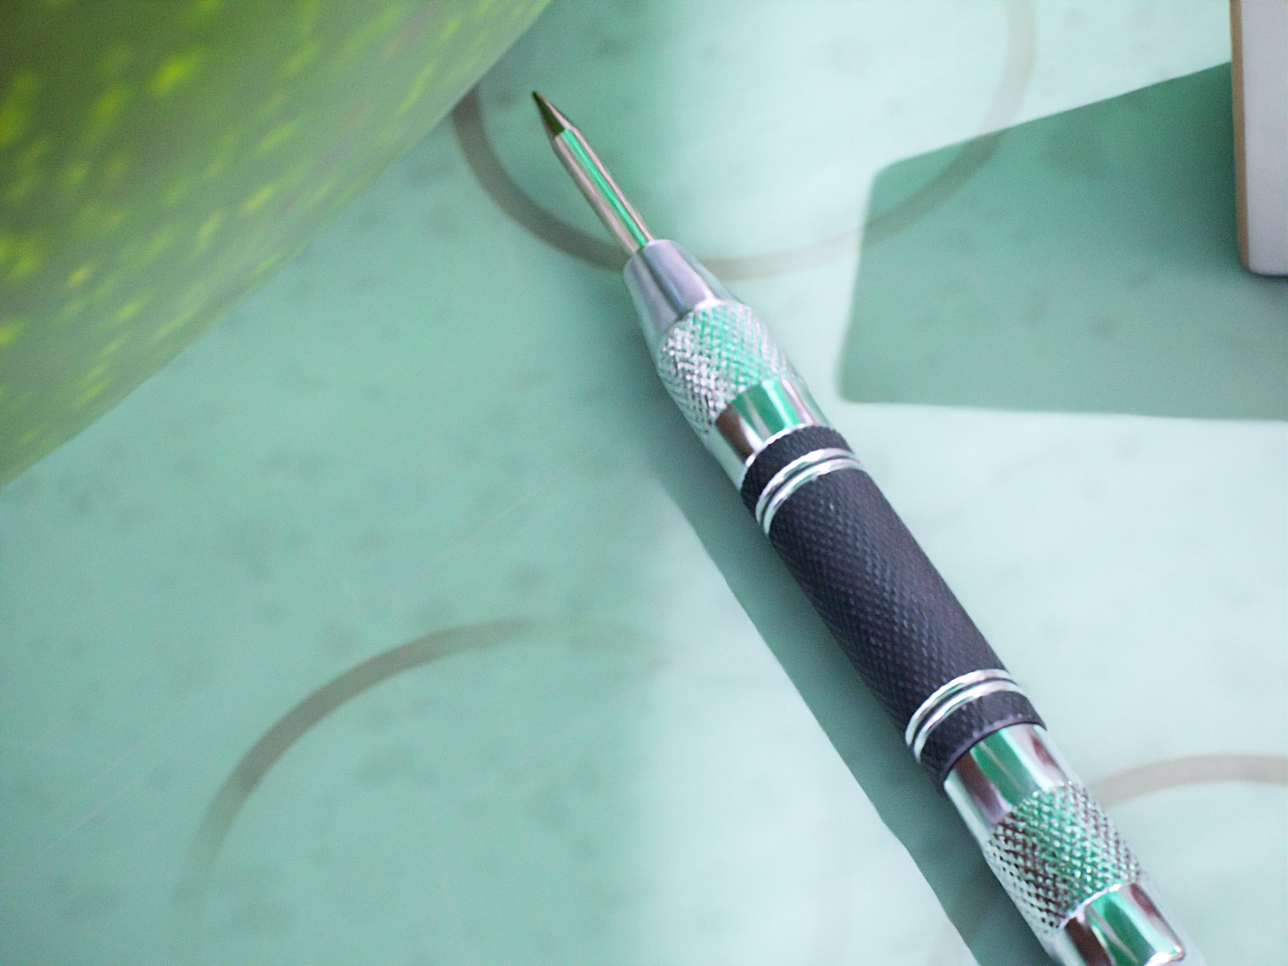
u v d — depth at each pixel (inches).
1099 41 16.51
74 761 15.01
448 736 14.79
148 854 14.68
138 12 2.21
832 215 16.14
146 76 2.26
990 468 15.17
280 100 2.42
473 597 15.19
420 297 16.23
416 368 15.99
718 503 15.28
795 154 16.39
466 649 15.04
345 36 2.43
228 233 2.53
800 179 16.30
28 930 14.55
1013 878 13.57
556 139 16.22
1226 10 16.50
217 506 15.70
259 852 14.60
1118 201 15.93
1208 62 16.33
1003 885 13.71
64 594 15.54
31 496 15.90
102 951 14.44
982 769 13.74
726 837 14.30
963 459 15.22
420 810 14.60
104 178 2.31
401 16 2.48
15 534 15.78
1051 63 16.48
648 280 15.51
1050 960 13.75
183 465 15.87
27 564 15.67
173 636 15.32
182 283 2.54
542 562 15.24
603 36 17.02
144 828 14.76
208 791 14.82
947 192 16.11
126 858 14.68
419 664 15.03
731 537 15.17
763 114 16.57
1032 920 13.51
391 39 2.50
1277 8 14.08
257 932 14.38
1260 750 14.15
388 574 15.33
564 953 14.10
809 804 14.33
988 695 13.91
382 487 15.62
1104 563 14.79
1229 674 14.38
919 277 15.85
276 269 2.82
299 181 2.56
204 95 2.33
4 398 2.48
